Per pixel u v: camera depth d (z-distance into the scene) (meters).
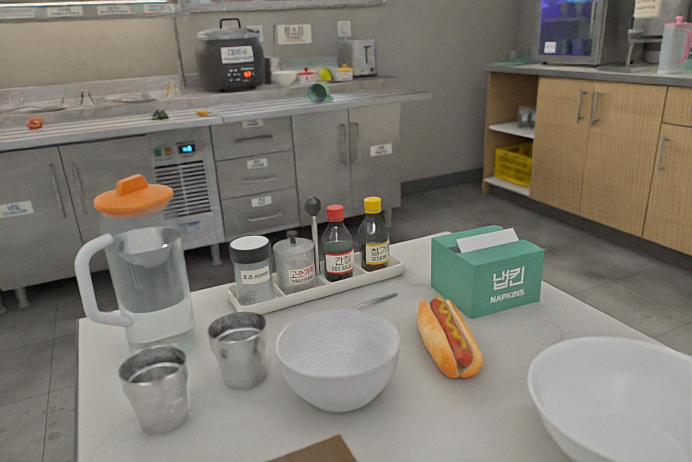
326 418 0.612
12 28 2.557
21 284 2.400
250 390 0.666
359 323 0.701
